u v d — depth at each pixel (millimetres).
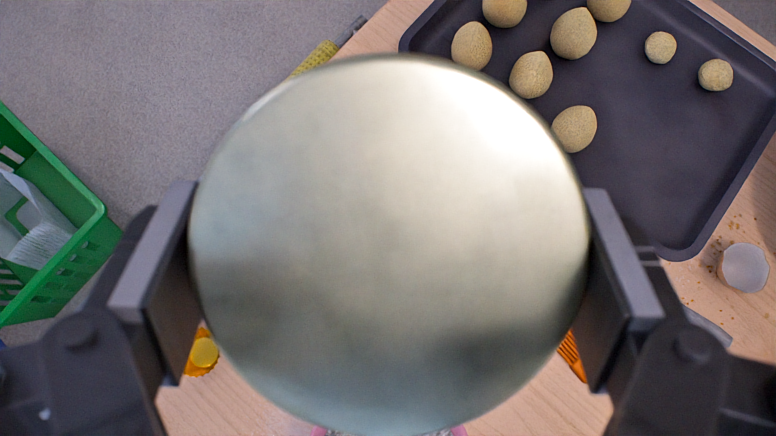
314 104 92
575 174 97
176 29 1374
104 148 1292
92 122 1309
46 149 1056
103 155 1287
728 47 502
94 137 1299
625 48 512
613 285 91
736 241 466
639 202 473
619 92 500
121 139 1297
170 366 95
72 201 1254
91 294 93
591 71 506
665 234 466
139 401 71
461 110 93
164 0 1397
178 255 99
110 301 86
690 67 507
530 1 525
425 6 525
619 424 65
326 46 567
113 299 87
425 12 500
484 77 92
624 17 521
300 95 91
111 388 73
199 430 427
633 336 88
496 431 427
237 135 93
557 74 505
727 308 451
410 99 92
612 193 475
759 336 445
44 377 74
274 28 1373
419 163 94
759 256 440
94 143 1295
